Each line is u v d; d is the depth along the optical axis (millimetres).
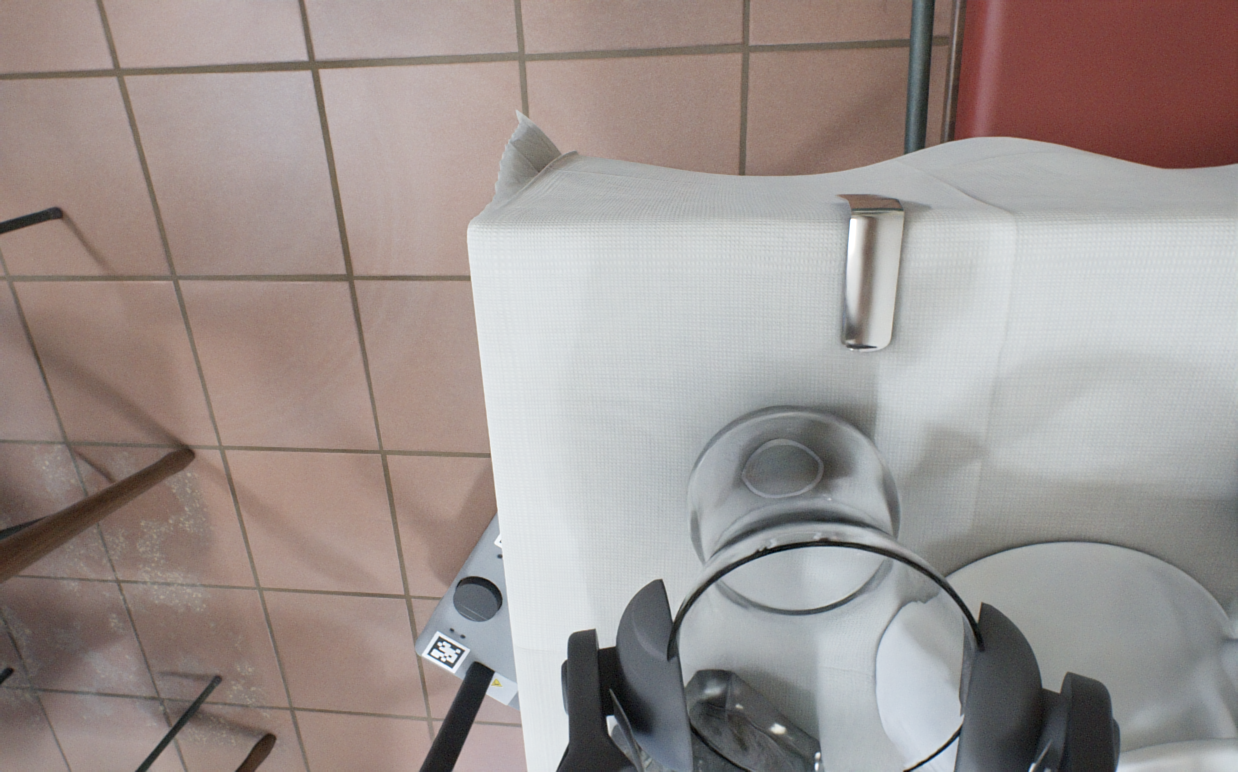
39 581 1290
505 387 208
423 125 911
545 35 854
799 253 184
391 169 937
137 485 1026
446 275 984
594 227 189
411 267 984
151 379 1101
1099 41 404
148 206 995
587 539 225
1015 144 269
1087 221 175
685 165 892
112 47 920
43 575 1282
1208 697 175
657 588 142
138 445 1152
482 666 1028
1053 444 195
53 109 959
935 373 192
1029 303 182
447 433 1076
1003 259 179
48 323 1085
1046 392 190
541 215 197
